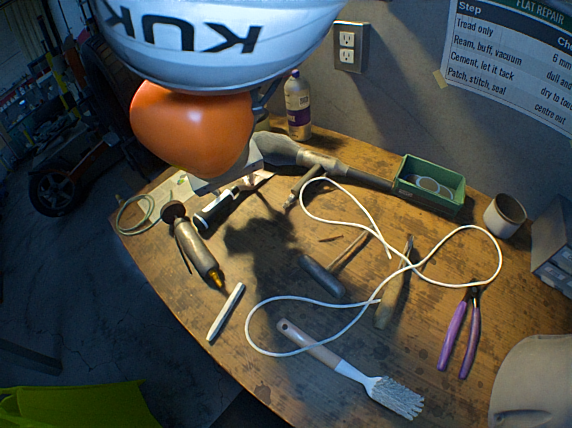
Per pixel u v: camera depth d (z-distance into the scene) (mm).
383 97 513
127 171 1054
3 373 762
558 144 277
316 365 298
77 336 1090
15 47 2176
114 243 1592
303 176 512
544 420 110
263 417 841
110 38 71
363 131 620
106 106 856
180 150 199
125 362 1013
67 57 1498
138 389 841
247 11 59
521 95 289
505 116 340
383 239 420
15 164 3325
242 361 309
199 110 178
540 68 229
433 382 254
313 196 512
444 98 414
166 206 454
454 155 482
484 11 239
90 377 923
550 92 239
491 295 319
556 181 316
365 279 379
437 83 403
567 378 112
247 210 502
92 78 707
